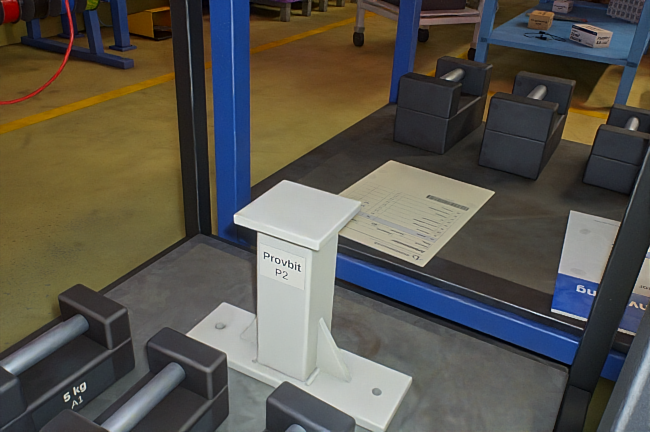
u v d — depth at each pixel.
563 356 0.741
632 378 0.147
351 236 0.881
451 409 0.613
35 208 1.288
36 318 0.974
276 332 0.603
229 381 0.630
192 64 0.772
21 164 1.475
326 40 2.850
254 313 0.732
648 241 0.568
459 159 1.164
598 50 2.164
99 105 1.880
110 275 1.089
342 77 2.310
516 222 0.950
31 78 2.082
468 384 0.646
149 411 0.511
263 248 0.562
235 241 0.956
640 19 1.979
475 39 2.567
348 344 0.692
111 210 1.299
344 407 0.592
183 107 0.804
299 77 2.277
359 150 1.175
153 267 0.806
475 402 0.624
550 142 1.108
